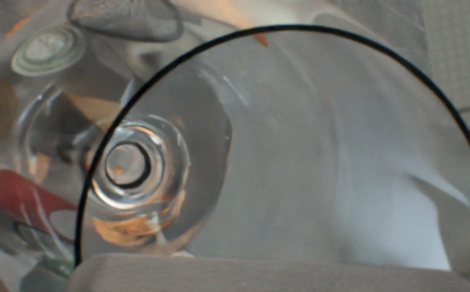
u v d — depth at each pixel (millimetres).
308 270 103
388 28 625
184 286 98
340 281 101
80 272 102
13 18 613
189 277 100
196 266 103
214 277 101
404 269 105
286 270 103
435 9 1542
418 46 628
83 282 99
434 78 1562
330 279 102
